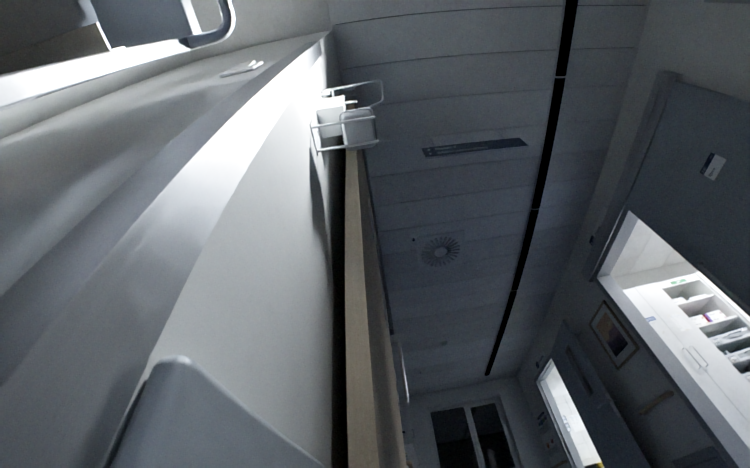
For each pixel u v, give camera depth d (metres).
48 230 0.148
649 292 2.996
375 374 0.512
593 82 2.113
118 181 0.191
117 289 0.119
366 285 0.629
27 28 0.245
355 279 0.619
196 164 0.199
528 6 1.780
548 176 2.663
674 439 2.005
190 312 0.172
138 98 0.627
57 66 0.212
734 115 1.348
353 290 0.597
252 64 0.599
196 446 0.121
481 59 1.987
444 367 4.906
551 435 4.188
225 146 0.247
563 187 2.755
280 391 0.284
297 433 0.302
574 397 3.379
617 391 2.702
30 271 0.114
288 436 0.278
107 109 0.597
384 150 2.397
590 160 2.578
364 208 1.053
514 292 3.647
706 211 1.608
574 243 3.274
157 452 0.100
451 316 3.928
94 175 0.214
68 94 0.921
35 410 0.076
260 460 0.173
